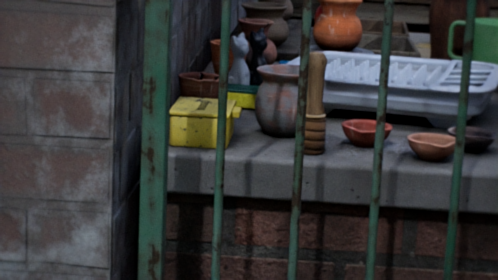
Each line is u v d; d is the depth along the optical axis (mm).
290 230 1529
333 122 1914
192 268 1707
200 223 1691
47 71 1535
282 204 1675
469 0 1444
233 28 3290
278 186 1648
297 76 1744
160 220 1524
